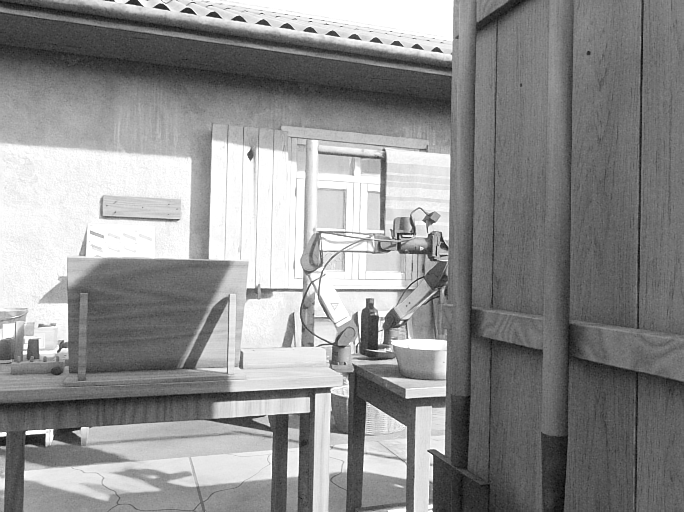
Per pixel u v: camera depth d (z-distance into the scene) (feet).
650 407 2.520
